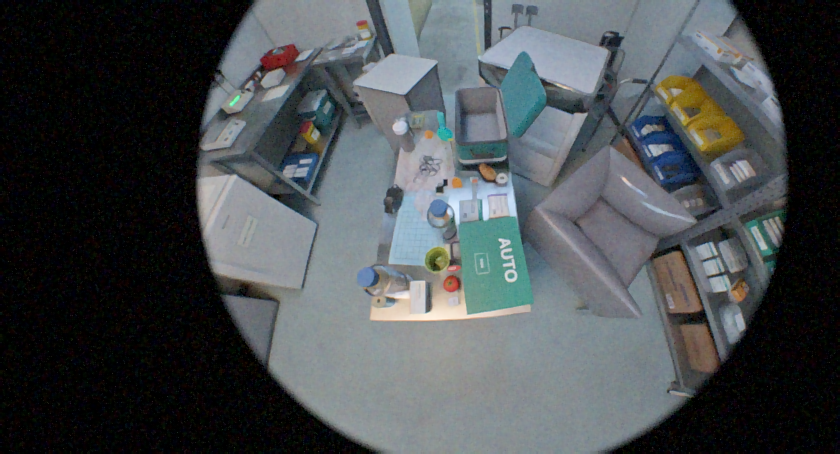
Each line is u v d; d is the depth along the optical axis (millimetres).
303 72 1489
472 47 3307
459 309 701
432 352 1211
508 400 1068
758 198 683
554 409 1033
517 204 1804
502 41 1351
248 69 1395
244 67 1353
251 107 1234
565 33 1966
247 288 1295
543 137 1438
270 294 1305
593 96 1048
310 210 1717
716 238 1105
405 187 960
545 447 912
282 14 1438
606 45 1859
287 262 1241
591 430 951
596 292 915
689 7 1187
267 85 1342
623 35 1976
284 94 1307
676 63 1422
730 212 818
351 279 1432
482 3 4688
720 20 993
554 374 1147
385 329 1269
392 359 1171
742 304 878
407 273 761
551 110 1235
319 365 1097
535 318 1339
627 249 1112
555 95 1143
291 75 1442
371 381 1085
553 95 1149
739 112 1000
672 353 1102
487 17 1789
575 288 1100
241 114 1195
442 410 1026
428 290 726
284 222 1263
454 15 4186
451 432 958
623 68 2091
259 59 1432
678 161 1395
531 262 1547
